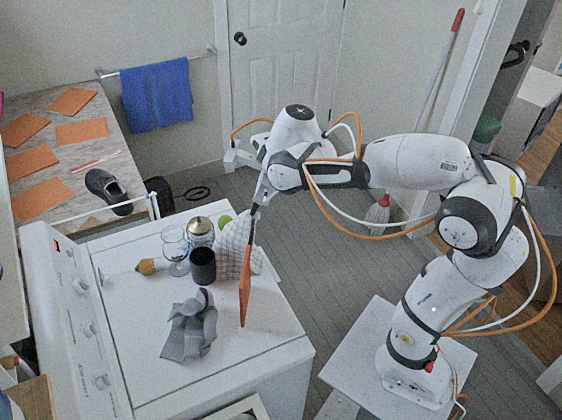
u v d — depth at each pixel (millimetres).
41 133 2065
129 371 1297
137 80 2401
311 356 1364
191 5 2359
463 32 2043
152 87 2469
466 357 1368
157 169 2961
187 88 2552
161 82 2477
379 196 3050
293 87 3016
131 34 2323
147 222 1820
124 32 2302
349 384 1303
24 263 1351
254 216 1370
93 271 1531
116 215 1744
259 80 2853
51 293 1284
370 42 2660
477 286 917
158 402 1243
